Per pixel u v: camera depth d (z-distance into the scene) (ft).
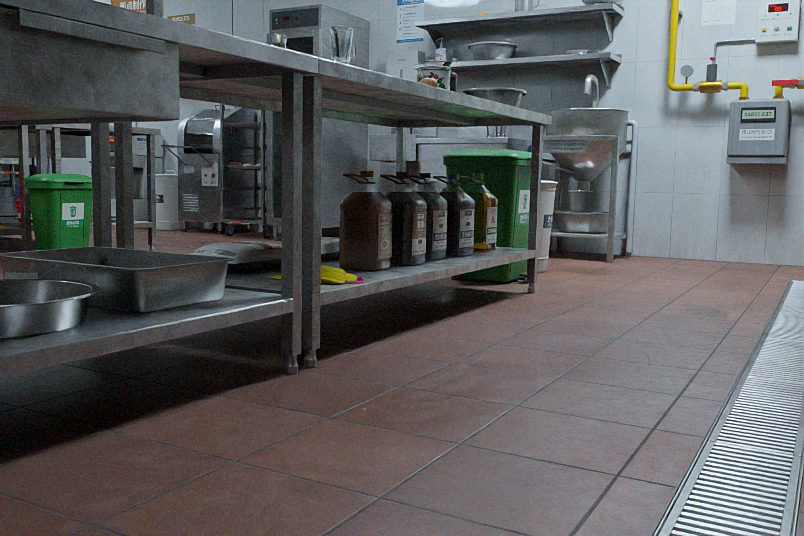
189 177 22.554
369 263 8.393
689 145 17.318
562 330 8.725
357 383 6.286
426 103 9.827
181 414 5.378
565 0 18.385
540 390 6.183
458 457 4.646
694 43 17.079
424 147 18.036
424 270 8.584
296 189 6.350
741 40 16.559
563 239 18.929
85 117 5.412
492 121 11.881
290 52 5.991
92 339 4.696
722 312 10.192
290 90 6.239
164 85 4.945
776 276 14.448
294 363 6.533
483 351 7.565
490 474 4.386
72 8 4.293
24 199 13.894
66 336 4.731
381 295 11.101
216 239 20.439
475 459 4.618
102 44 4.513
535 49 18.848
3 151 15.864
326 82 7.886
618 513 3.899
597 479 4.342
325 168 19.657
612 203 16.252
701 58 17.036
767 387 6.461
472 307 10.199
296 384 6.219
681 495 4.154
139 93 4.775
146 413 5.385
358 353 7.371
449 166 12.702
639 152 17.862
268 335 8.130
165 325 5.204
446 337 8.207
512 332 8.552
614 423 5.366
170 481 4.195
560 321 9.292
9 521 3.676
